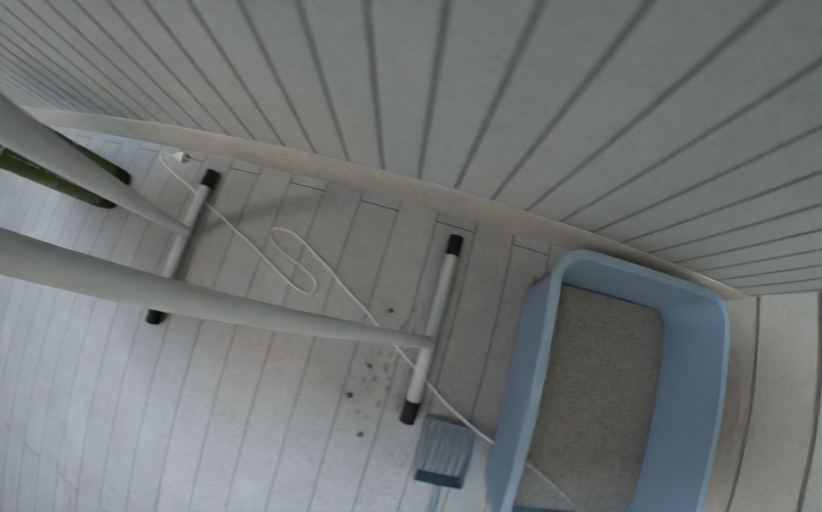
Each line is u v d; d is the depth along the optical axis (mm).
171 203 540
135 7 197
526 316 453
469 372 474
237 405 459
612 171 268
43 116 549
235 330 487
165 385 464
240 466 436
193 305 152
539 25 156
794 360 293
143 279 129
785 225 208
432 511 385
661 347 446
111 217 536
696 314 390
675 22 115
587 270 397
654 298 421
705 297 355
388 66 234
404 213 532
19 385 448
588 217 379
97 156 457
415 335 410
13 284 501
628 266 359
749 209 219
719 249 312
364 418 458
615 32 139
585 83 186
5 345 467
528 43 172
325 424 455
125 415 448
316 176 535
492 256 515
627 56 150
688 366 385
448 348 482
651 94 168
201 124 437
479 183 393
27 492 392
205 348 480
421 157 375
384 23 190
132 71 308
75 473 414
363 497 428
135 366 469
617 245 423
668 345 436
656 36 128
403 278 507
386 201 537
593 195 323
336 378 472
